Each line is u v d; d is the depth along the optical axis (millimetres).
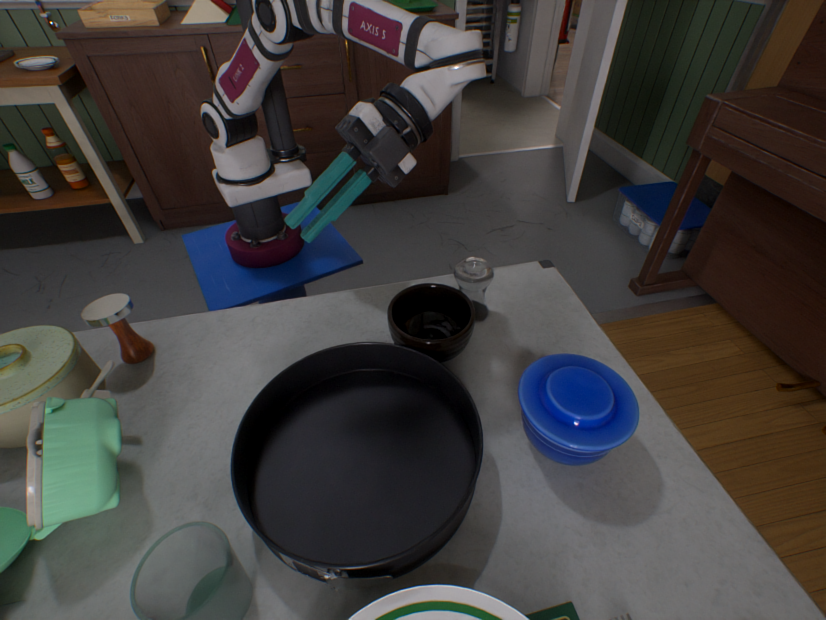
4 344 542
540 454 505
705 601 397
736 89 1907
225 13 1830
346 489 474
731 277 1635
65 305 1846
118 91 1817
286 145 916
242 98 716
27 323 1767
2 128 2200
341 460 499
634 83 2454
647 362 1562
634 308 1770
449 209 2382
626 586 405
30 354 526
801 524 1151
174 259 2082
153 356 627
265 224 928
